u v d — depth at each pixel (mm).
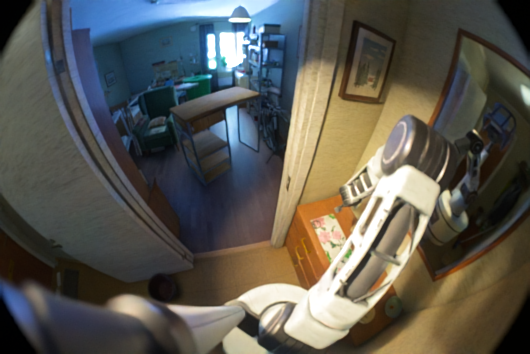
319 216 952
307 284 977
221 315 148
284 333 199
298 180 827
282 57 2230
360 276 176
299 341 186
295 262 1185
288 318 223
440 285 327
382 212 171
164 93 2360
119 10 781
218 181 2177
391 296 562
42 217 282
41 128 171
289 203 979
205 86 3316
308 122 600
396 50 412
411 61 391
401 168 166
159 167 2321
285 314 231
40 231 285
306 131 629
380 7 277
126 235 680
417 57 355
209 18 3088
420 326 266
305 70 482
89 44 300
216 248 1533
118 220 592
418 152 146
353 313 159
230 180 2199
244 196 2023
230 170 2334
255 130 3138
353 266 172
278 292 435
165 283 1187
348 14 312
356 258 175
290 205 988
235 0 1744
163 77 3931
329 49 394
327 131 657
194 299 1139
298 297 422
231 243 1586
